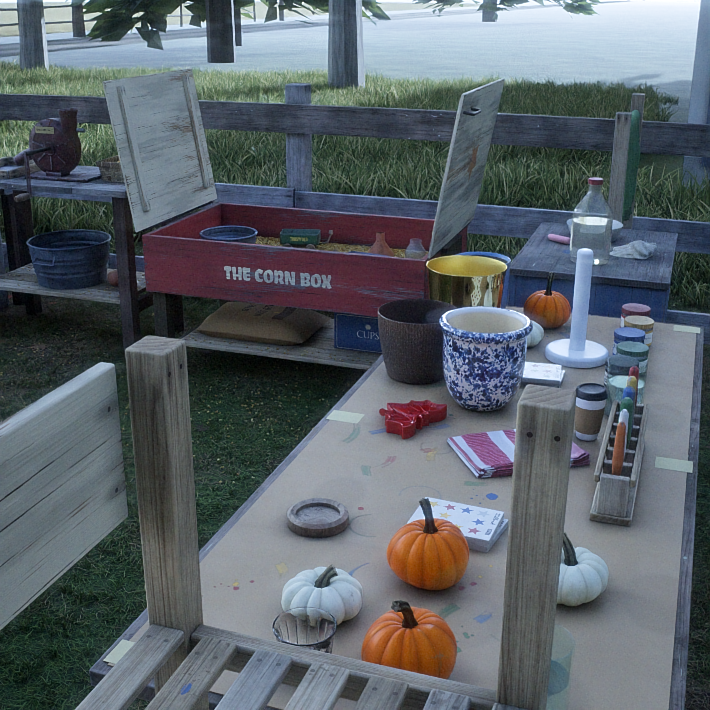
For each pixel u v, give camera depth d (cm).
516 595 79.6
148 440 86.9
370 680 86.4
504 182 750.8
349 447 194.4
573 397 75.0
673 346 250.1
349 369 436.7
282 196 494.5
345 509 167.0
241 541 161.2
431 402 208.6
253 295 394.2
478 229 466.5
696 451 193.5
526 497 76.4
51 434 76.3
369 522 167.1
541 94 1430.8
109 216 657.6
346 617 139.0
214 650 90.2
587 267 232.4
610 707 123.6
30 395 404.9
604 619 141.3
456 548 145.4
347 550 158.8
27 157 424.5
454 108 1288.5
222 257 393.2
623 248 304.6
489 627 139.6
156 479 88.0
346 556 157.1
